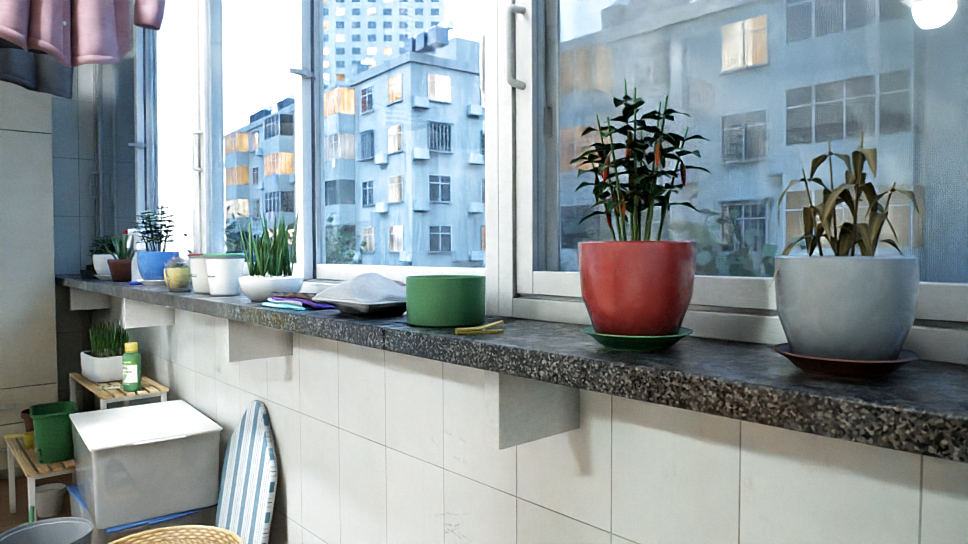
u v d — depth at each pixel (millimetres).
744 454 834
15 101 2926
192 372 2359
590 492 1021
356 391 1527
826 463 760
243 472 1898
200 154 2337
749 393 597
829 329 599
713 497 867
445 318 1035
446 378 1279
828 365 603
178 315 2459
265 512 1768
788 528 794
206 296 1747
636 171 795
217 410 2185
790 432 790
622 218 794
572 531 1050
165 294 1858
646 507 945
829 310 595
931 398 528
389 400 1426
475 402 1217
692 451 889
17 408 2951
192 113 2365
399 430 1401
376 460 1470
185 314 2400
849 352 597
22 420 2965
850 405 534
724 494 855
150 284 2227
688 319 914
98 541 2101
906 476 699
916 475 692
